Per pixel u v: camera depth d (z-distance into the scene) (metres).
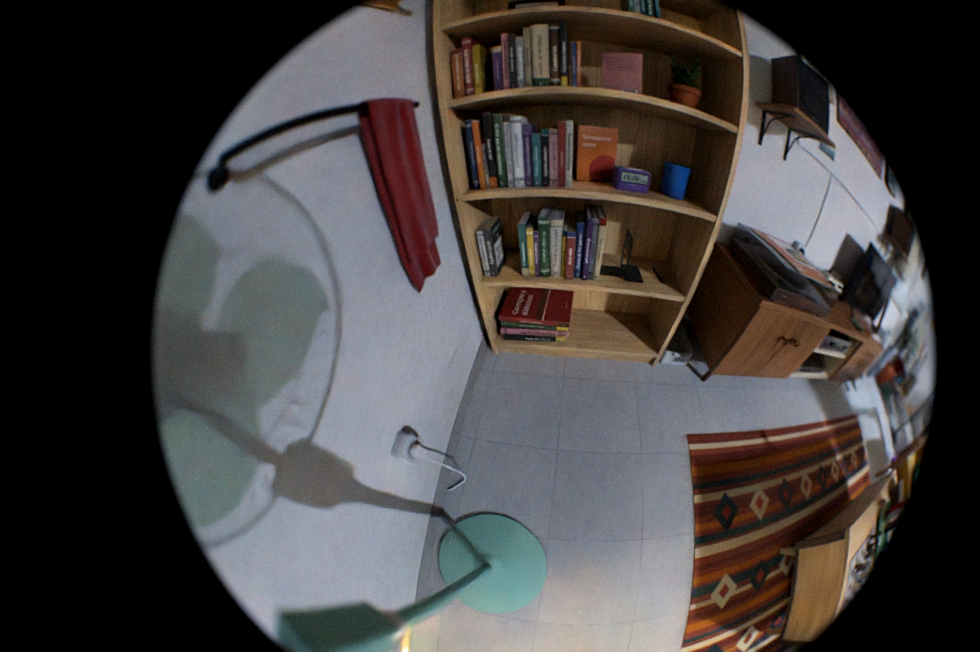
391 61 0.153
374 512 0.375
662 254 0.893
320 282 0.262
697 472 0.739
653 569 0.536
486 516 0.681
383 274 0.419
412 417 0.571
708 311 0.898
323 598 0.134
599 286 0.779
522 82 0.322
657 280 0.810
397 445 0.480
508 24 0.174
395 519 0.445
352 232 0.306
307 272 0.231
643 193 0.562
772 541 0.461
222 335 0.093
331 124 0.150
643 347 1.032
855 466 0.446
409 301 0.529
